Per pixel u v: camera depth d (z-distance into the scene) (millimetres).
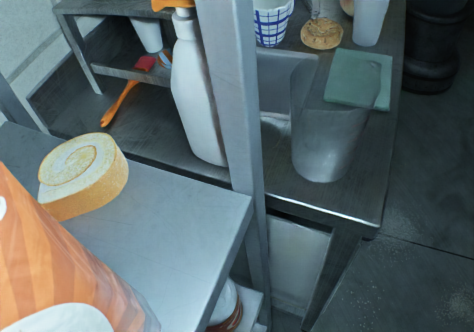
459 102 1699
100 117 589
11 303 127
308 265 778
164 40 717
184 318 294
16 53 497
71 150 382
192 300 303
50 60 571
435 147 1540
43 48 549
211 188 375
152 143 537
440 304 1115
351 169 463
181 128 550
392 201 1401
